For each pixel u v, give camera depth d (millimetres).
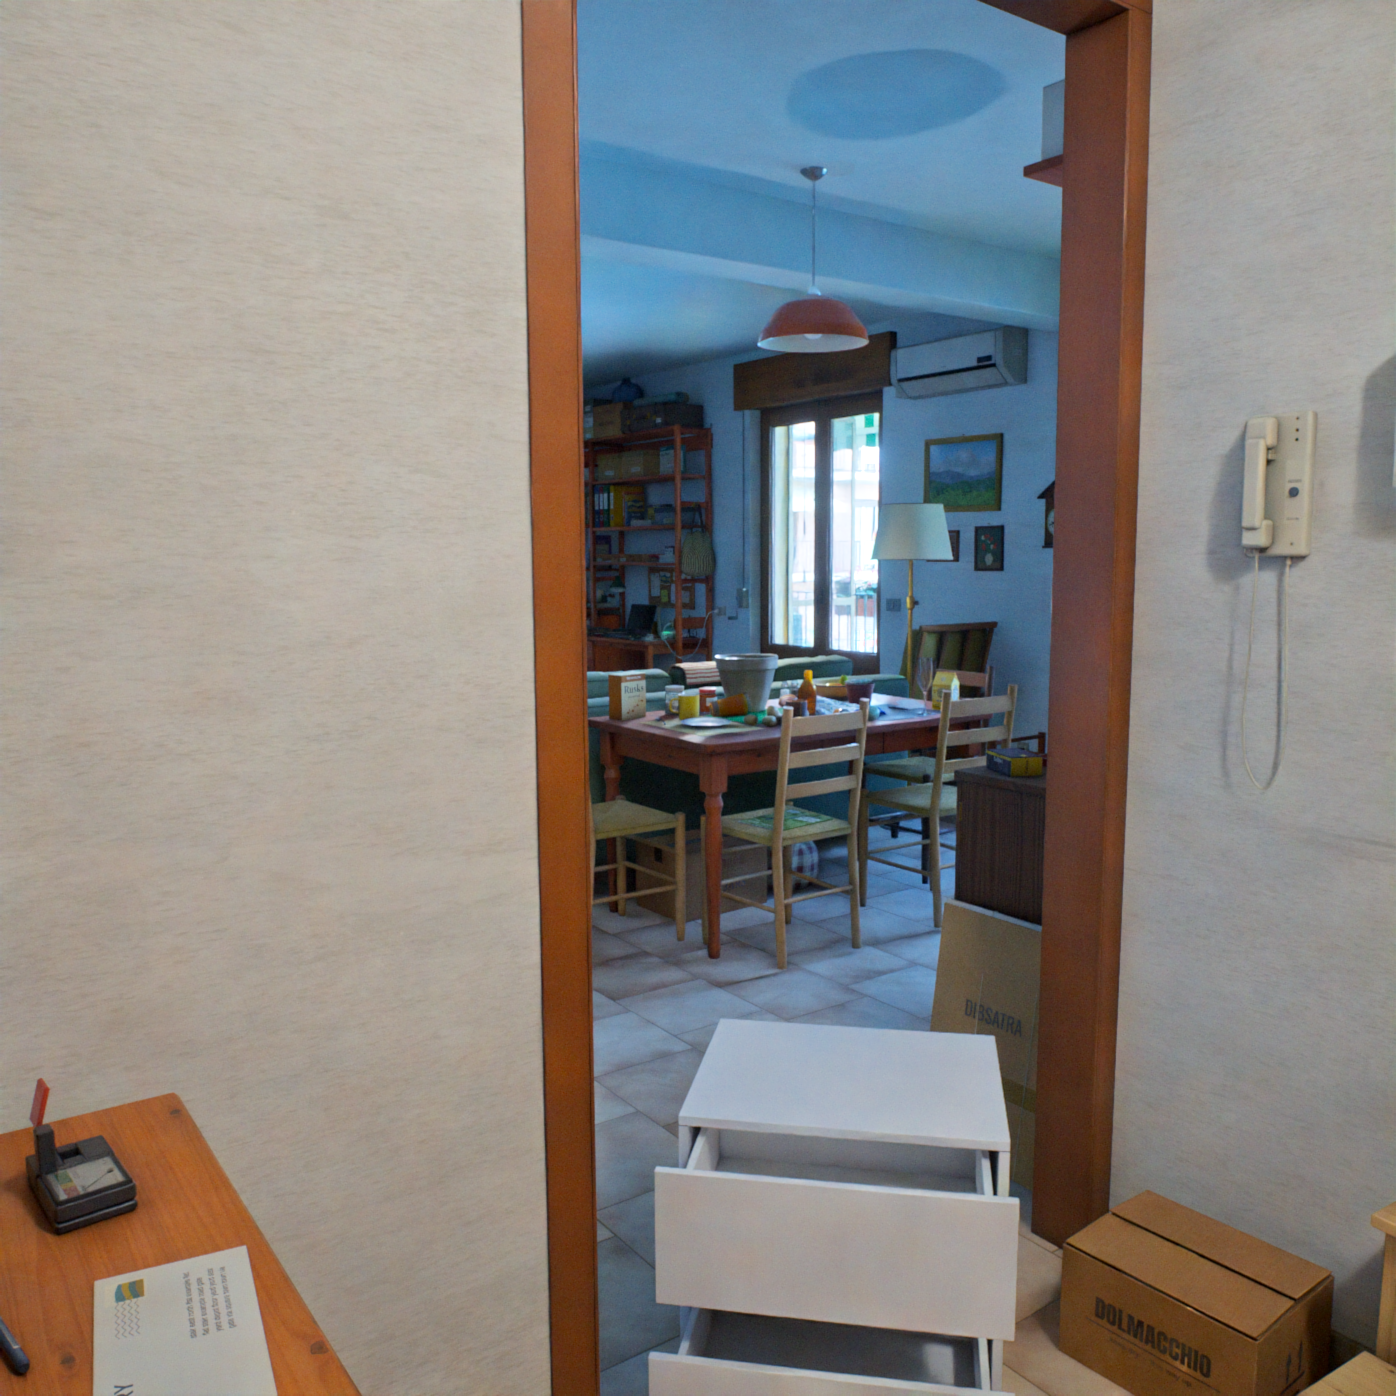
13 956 1162
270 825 1298
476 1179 1489
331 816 1337
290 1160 1346
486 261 1382
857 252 4843
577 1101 1558
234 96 1206
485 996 1473
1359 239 1794
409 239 1327
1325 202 1831
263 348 1247
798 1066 2007
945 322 6672
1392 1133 1851
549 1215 1550
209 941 1272
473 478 1399
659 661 9313
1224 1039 2079
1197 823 2093
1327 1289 1885
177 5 1166
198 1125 1282
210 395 1221
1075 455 2166
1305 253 1863
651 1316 2130
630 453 8900
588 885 1537
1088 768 2193
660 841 4594
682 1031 3413
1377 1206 1878
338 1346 1401
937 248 5104
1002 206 4708
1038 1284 2215
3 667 1134
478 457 1400
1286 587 1915
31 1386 779
